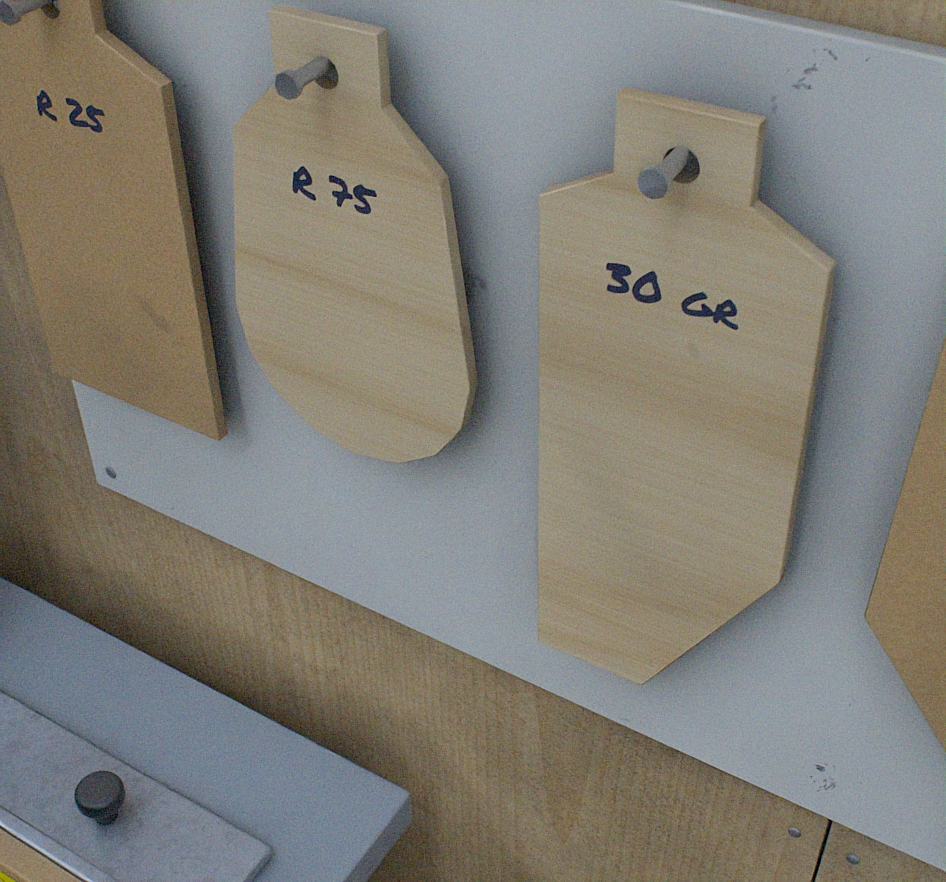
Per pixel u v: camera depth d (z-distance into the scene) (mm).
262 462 830
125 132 684
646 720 766
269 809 891
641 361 583
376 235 628
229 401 812
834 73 490
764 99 511
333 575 857
